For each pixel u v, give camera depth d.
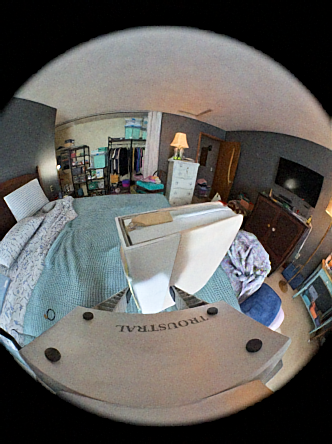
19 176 0.513
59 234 0.651
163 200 1.410
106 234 0.792
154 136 2.292
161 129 2.225
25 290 0.234
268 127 0.998
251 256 0.566
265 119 0.818
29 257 0.407
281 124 0.628
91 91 0.647
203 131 2.375
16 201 0.499
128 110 1.742
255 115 0.887
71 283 0.429
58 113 0.820
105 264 0.578
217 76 0.394
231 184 2.652
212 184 3.542
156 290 0.135
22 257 0.376
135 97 1.164
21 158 0.465
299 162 0.762
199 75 0.469
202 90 0.796
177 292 0.118
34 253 0.433
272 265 1.136
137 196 1.455
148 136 2.278
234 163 2.376
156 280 0.118
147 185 1.912
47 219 0.799
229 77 0.333
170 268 0.117
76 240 0.673
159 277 0.117
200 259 0.138
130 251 0.076
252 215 1.570
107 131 2.345
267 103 0.422
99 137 2.383
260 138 1.438
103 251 0.646
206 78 0.495
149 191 1.994
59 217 0.809
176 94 1.051
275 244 1.122
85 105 1.015
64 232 0.686
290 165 0.941
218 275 0.578
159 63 0.325
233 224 0.141
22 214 0.598
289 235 0.887
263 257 0.531
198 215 0.125
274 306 0.351
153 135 2.285
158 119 2.051
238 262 0.620
